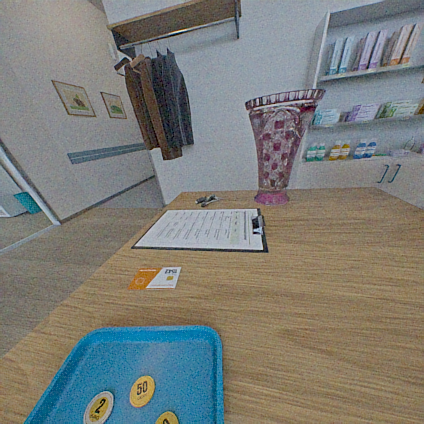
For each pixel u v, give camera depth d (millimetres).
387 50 1190
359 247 327
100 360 196
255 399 158
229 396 161
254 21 1289
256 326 215
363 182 1562
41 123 2053
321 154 1561
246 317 227
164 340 207
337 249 328
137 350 201
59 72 2229
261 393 161
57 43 2197
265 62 1407
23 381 187
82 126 2553
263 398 158
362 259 299
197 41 1411
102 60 2860
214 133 1792
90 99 2668
